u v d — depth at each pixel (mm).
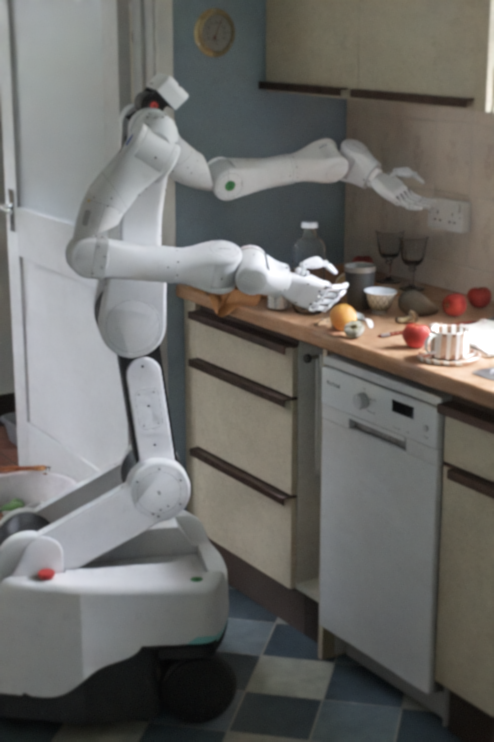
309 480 3585
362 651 3363
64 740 3177
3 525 3313
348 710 3312
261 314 3517
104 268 2850
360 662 3536
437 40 3237
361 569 3314
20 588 3142
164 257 2891
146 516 3228
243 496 3779
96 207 2822
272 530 3672
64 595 3122
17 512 3340
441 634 3100
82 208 2840
